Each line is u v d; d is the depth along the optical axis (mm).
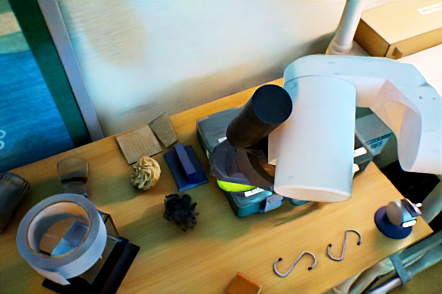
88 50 761
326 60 334
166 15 783
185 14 801
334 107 323
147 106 946
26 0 626
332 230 759
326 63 333
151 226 756
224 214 775
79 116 853
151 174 776
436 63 931
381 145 1292
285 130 335
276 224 764
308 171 309
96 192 799
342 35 918
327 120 319
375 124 1265
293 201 756
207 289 685
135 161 843
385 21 919
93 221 544
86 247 521
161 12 772
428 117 308
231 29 887
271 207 758
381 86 337
